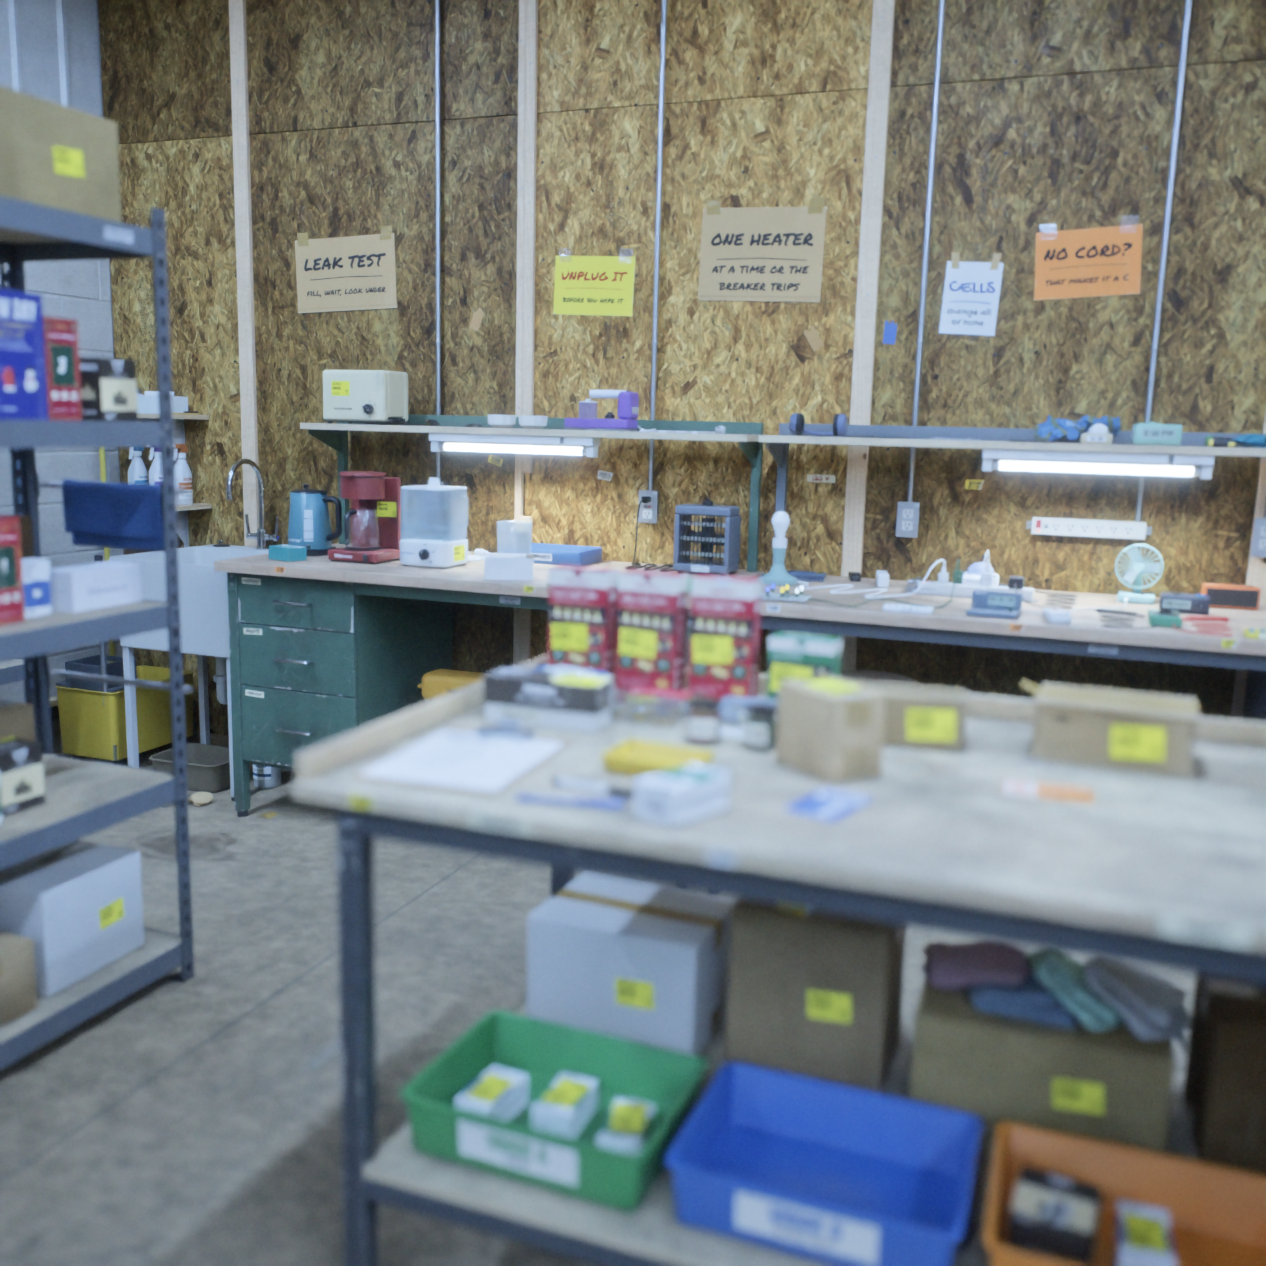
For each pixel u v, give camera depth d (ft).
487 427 14.331
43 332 8.348
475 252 14.365
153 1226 6.822
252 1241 6.718
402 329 14.869
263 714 13.476
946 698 6.551
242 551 15.605
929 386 12.738
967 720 7.290
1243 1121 6.151
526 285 14.129
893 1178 6.115
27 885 8.798
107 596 9.083
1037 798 5.759
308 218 15.104
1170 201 11.594
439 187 14.321
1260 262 11.483
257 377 15.734
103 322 16.294
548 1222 5.772
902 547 13.092
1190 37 11.410
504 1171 6.050
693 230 13.387
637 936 7.237
